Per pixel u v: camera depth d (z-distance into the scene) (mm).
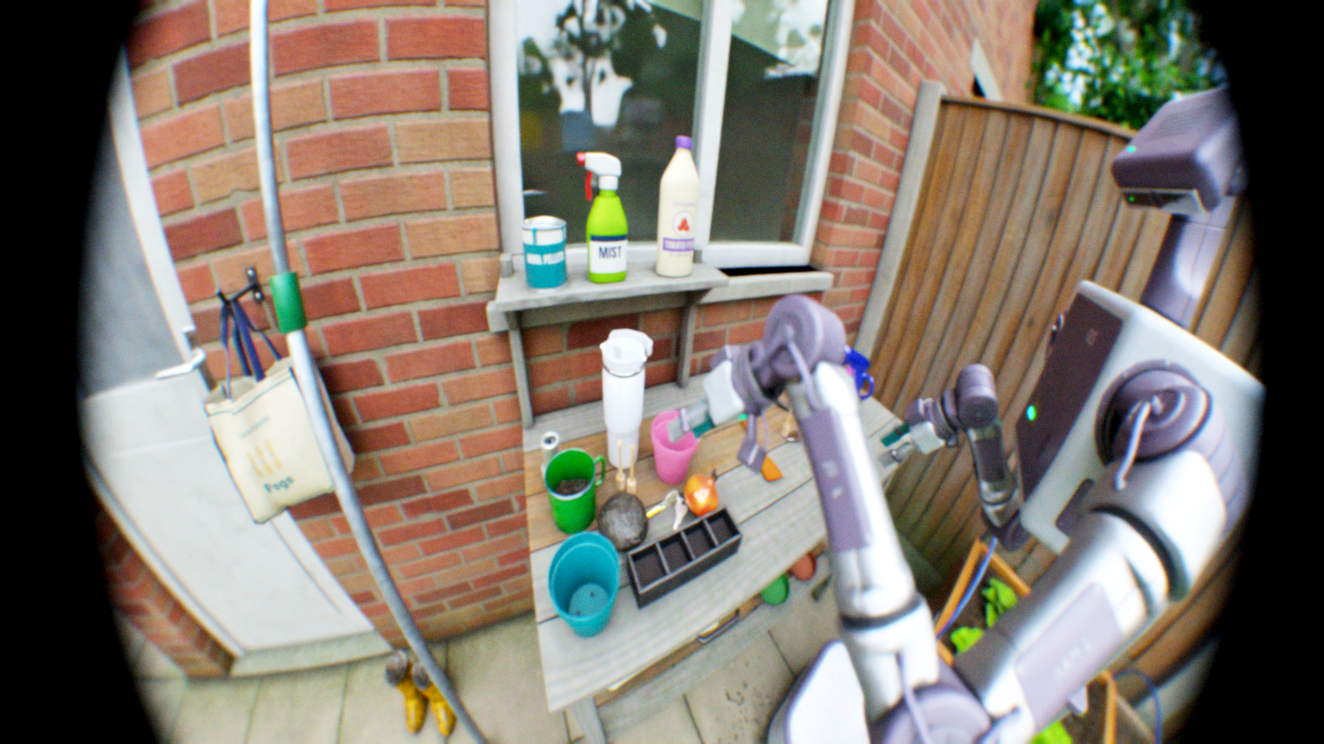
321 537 581
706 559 486
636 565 485
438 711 721
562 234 520
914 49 927
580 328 755
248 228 323
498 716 805
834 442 241
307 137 342
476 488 779
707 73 732
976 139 884
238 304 313
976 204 928
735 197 2014
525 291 528
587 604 444
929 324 1170
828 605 1221
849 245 1170
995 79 1380
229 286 326
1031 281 782
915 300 1226
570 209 1976
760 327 1087
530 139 1693
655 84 1901
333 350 482
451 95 447
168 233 224
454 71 434
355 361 514
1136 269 461
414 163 457
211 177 256
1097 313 233
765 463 715
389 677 675
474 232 557
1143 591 89
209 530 431
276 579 594
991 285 916
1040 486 259
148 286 383
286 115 309
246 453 313
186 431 356
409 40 378
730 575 508
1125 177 194
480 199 540
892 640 176
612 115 1861
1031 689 120
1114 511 126
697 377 991
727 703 935
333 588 725
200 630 425
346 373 511
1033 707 115
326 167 377
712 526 557
